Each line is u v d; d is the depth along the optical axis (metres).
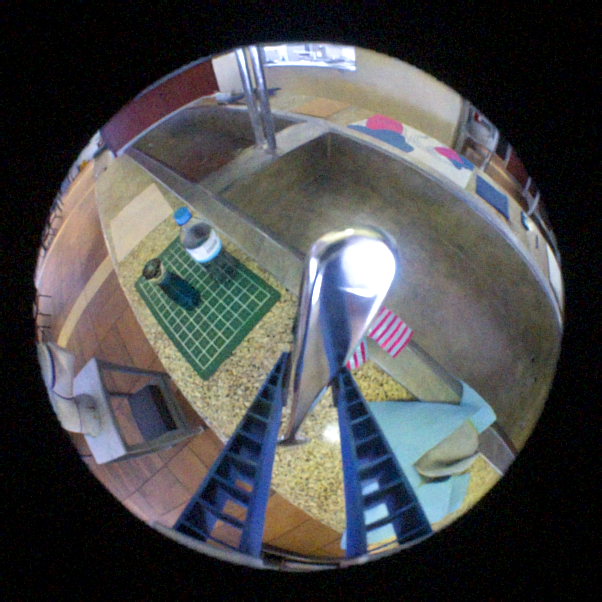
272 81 1.938
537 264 0.409
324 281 0.061
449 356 0.548
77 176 4.439
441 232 0.670
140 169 0.751
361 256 0.056
